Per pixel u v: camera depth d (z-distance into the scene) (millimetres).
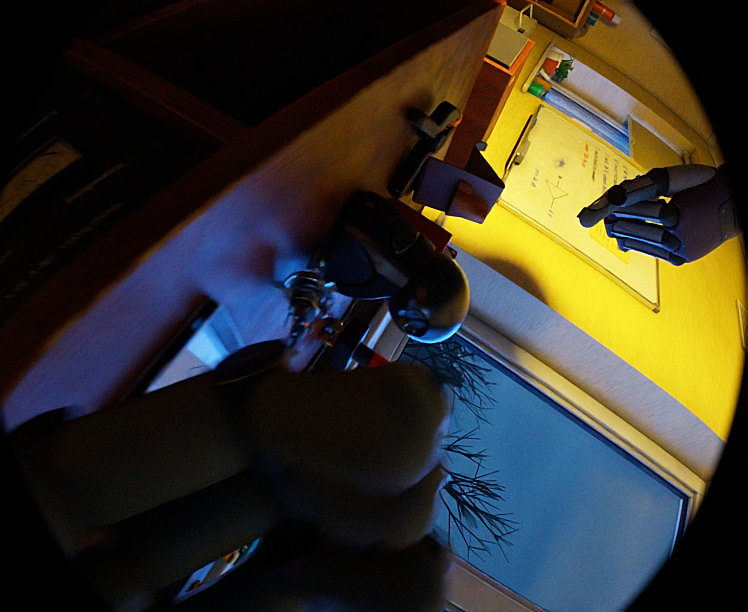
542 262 909
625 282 932
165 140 192
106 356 136
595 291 900
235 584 52
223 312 191
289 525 56
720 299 1053
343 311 572
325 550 52
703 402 790
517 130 1261
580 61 2008
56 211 156
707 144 2037
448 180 517
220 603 50
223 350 228
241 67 387
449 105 387
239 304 226
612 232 298
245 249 198
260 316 268
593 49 2192
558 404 939
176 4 283
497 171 1082
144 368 165
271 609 51
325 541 54
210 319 183
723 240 229
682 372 825
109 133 191
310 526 57
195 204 148
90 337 123
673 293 986
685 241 237
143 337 153
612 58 2154
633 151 1698
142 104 204
